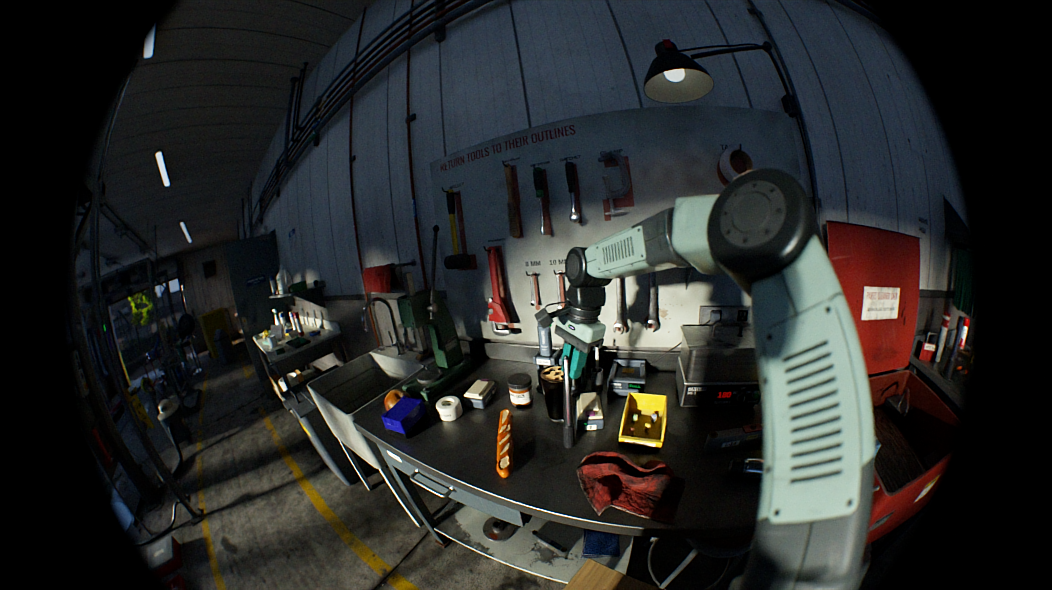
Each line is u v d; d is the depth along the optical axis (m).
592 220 0.798
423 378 0.905
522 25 0.677
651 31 0.509
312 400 1.183
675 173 0.641
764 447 0.090
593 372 0.773
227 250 1.743
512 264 0.963
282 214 2.097
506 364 1.067
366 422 0.711
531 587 0.692
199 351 4.189
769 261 0.117
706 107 0.523
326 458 1.179
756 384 0.491
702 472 0.393
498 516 0.531
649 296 0.781
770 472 0.076
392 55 0.866
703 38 0.434
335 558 0.693
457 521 0.936
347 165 1.317
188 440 0.963
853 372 0.051
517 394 0.753
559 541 0.801
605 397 0.752
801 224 0.094
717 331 0.617
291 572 0.476
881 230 0.250
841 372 0.058
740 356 0.507
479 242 0.999
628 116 0.646
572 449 0.565
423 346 0.900
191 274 3.932
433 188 1.027
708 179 0.599
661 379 0.781
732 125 0.503
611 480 0.446
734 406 0.548
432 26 0.733
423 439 0.641
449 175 0.977
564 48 0.662
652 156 0.656
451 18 0.701
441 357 0.989
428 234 1.145
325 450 1.148
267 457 1.296
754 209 0.132
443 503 1.214
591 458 0.509
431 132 0.994
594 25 0.581
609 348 0.921
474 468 0.534
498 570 0.792
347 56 1.112
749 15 0.278
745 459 0.341
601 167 0.735
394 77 0.995
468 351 1.189
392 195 1.189
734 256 0.146
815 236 0.091
